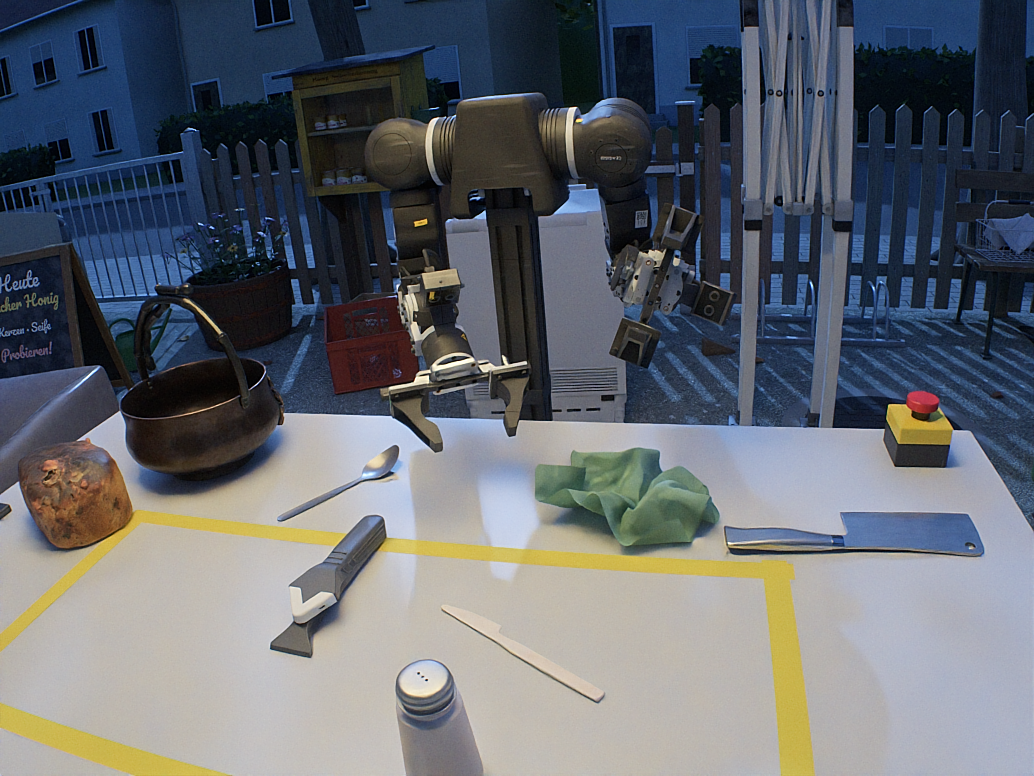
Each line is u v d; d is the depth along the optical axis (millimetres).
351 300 4047
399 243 1042
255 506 876
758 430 944
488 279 2510
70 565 776
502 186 963
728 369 3129
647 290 793
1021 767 427
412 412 779
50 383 1654
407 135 976
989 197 3962
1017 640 541
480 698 570
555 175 970
